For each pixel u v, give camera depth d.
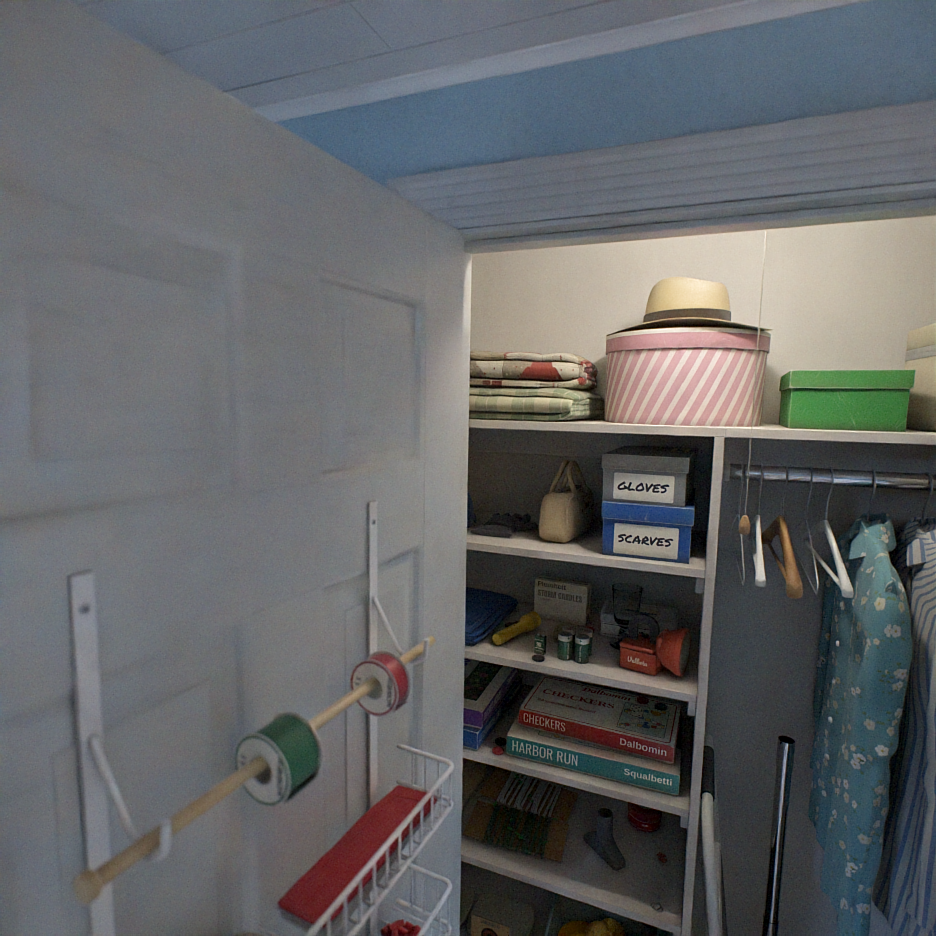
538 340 1.673
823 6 0.688
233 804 0.557
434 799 0.736
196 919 0.517
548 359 1.330
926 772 0.963
